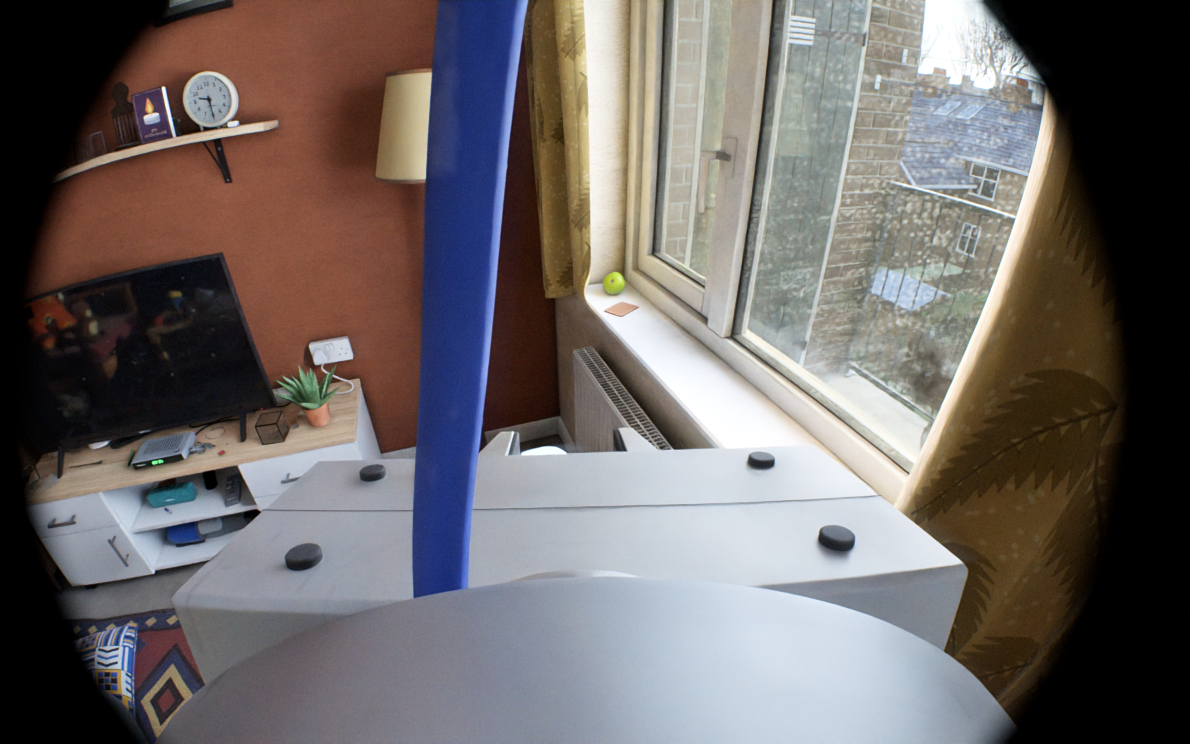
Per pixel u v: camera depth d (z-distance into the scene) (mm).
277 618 69
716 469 110
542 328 2116
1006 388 352
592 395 1448
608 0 1225
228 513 1645
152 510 1628
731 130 974
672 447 1214
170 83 1269
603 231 1560
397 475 112
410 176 1304
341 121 1500
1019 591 339
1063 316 317
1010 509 411
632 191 1475
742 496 98
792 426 954
